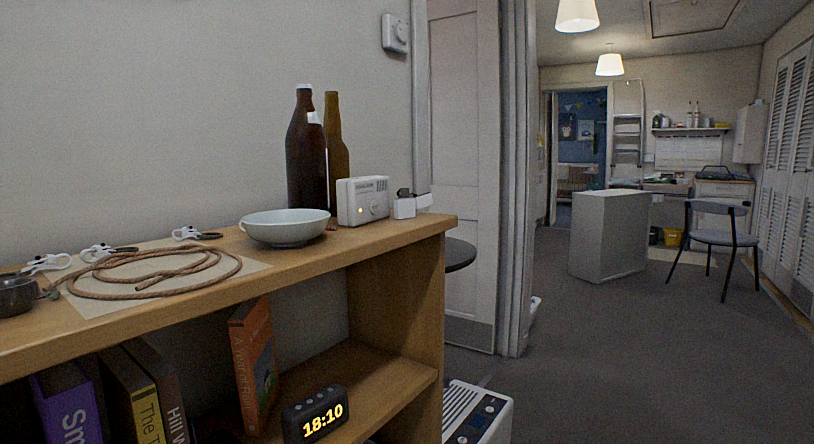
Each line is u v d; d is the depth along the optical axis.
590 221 3.162
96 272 0.352
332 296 0.827
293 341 0.743
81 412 0.296
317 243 0.499
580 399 1.641
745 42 3.714
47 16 0.416
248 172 0.666
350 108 0.865
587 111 7.486
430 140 2.143
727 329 2.193
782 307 2.474
